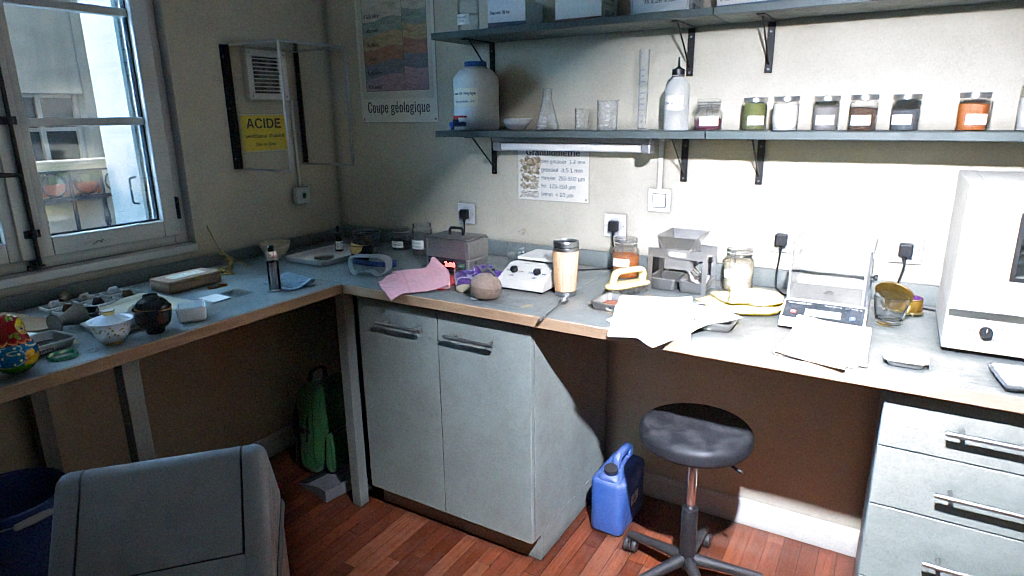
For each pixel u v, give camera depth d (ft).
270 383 9.163
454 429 6.992
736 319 5.516
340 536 7.497
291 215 9.113
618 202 7.543
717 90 6.688
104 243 7.060
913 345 5.085
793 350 4.893
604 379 8.034
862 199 6.235
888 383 4.522
